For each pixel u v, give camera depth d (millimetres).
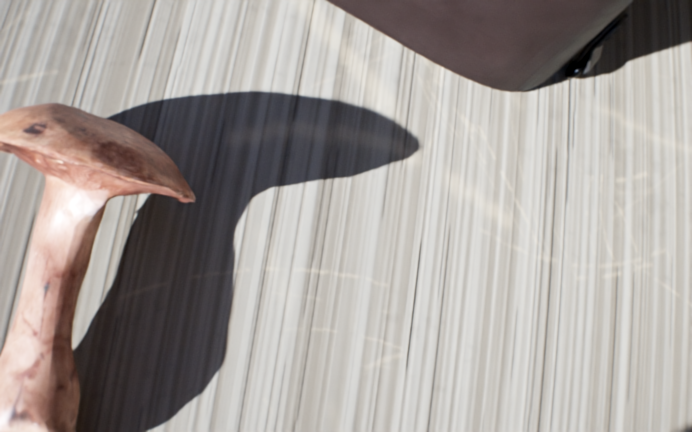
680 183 199
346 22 185
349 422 160
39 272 136
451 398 167
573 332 179
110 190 134
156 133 166
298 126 175
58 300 134
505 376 172
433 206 178
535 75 182
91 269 155
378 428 161
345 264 169
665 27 213
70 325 136
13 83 161
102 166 125
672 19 215
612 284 185
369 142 178
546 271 181
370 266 170
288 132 174
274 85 176
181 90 170
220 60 174
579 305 181
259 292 163
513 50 174
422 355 168
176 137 167
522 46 172
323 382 161
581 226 187
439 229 177
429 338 169
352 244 171
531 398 172
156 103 168
